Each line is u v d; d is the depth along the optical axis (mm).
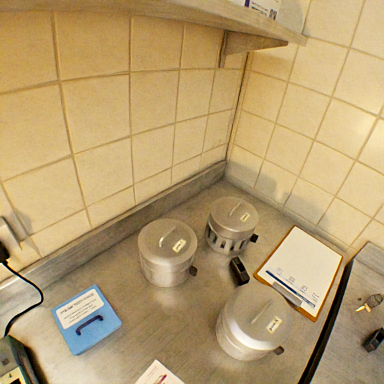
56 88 333
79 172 460
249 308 425
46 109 338
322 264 682
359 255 706
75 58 330
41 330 416
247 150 890
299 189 802
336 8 468
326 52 544
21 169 351
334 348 468
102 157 490
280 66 654
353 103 558
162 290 559
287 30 399
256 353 388
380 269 664
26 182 370
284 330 394
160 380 388
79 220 524
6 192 346
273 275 632
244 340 376
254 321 390
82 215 524
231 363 433
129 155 552
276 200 893
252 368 427
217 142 860
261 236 760
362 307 553
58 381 345
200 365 424
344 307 564
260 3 362
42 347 388
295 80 644
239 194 934
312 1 497
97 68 371
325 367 430
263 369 426
